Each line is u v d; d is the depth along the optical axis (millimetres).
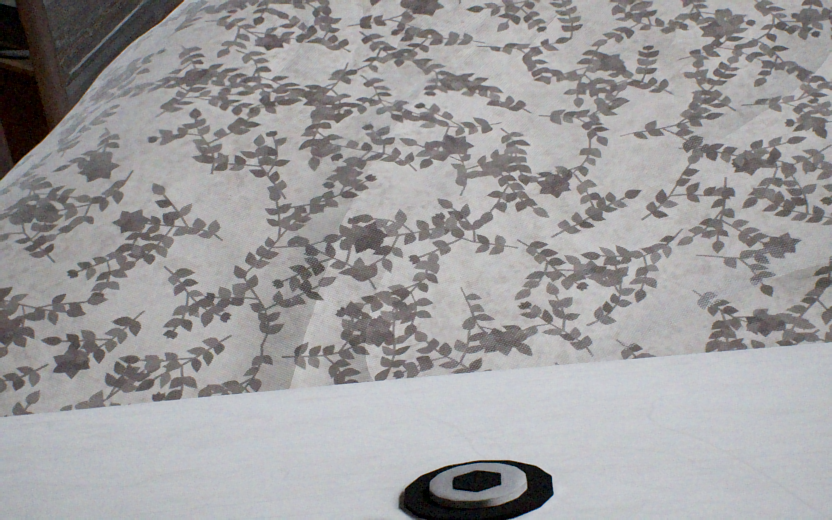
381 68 687
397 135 651
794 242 599
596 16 702
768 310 580
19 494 84
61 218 636
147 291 606
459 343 581
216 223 625
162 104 676
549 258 606
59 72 1773
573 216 620
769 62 669
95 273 614
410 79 680
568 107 664
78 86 1812
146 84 694
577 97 668
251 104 670
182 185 637
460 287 600
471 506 76
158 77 696
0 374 588
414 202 625
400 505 78
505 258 607
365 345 586
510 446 83
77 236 628
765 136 635
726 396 86
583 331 583
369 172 637
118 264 616
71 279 613
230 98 674
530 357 575
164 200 633
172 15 744
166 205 632
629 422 84
